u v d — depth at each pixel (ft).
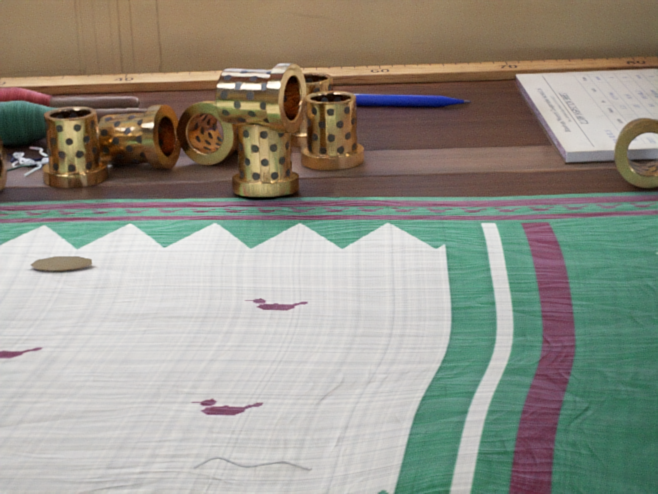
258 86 2.891
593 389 2.108
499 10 4.107
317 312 2.427
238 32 4.124
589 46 4.140
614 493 1.820
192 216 2.897
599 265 2.586
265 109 2.891
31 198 3.044
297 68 2.929
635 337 2.294
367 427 2.012
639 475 1.873
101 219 2.896
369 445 1.954
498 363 2.204
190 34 4.125
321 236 2.767
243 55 4.145
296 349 2.291
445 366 2.202
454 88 3.787
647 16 4.113
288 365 2.237
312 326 2.374
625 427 1.998
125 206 2.967
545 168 3.128
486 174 3.102
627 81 3.690
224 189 3.061
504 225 2.792
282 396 2.137
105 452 1.993
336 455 1.945
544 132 3.384
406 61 4.152
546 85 3.678
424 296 2.477
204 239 2.772
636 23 4.120
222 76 2.929
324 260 2.650
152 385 2.186
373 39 4.131
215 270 2.621
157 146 3.143
